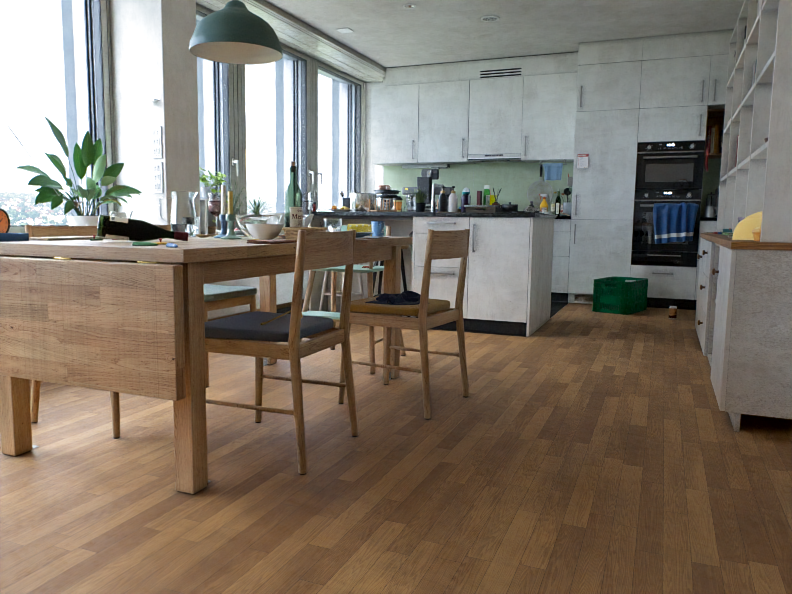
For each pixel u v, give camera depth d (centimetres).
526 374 359.2
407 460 228.4
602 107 645.3
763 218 252.2
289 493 199.7
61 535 171.7
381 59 723.8
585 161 655.0
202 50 279.7
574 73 680.4
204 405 199.6
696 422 276.2
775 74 245.8
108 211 458.2
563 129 690.4
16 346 204.9
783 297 252.3
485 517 185.2
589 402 304.9
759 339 257.0
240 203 598.6
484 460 229.3
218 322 233.2
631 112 635.5
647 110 629.9
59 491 199.1
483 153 726.2
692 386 337.3
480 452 237.2
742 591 149.5
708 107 622.1
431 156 749.7
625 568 158.8
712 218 616.2
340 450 237.4
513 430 262.6
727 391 263.3
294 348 211.4
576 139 657.8
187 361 192.8
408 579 152.7
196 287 193.1
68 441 243.3
